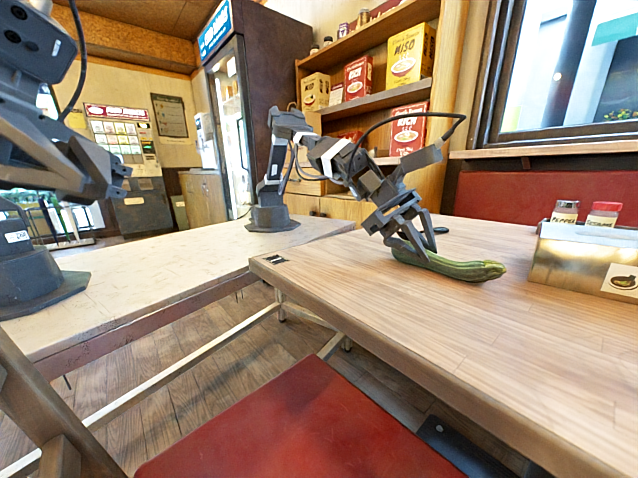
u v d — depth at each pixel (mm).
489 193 1037
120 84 3141
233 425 422
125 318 387
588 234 361
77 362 349
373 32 1173
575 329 255
